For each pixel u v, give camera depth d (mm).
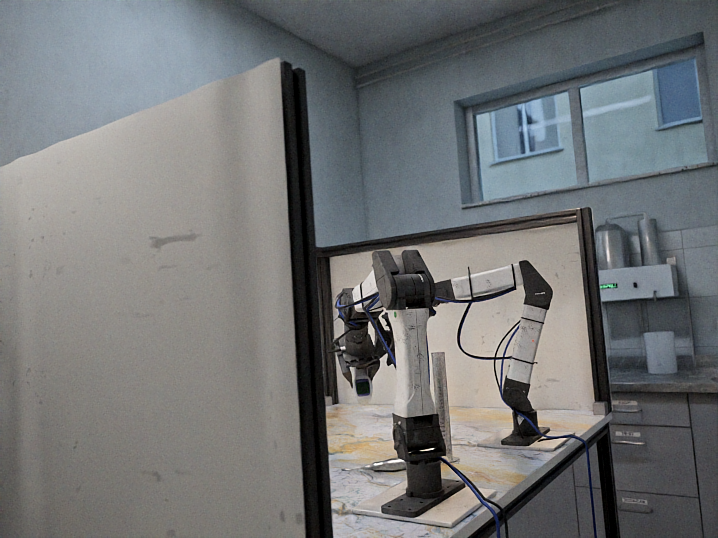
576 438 1463
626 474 2637
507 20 3678
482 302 2155
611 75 3493
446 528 956
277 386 679
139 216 831
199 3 3095
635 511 2575
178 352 779
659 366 2843
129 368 833
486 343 2142
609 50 3341
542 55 3550
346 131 4113
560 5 3501
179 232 786
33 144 2298
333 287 2526
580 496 2741
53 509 922
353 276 2467
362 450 1566
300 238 696
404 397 1097
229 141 740
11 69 2258
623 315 3246
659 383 2551
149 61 2793
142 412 812
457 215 3818
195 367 759
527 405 1514
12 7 2285
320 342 707
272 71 702
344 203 4002
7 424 1014
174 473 775
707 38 3077
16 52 2280
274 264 689
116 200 863
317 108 3860
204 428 746
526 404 1515
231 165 737
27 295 986
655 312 3160
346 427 1918
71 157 930
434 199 3913
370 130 4210
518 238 2087
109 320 865
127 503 825
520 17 3633
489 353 2135
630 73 3451
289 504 660
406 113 4053
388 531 960
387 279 1106
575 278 1972
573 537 2752
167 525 777
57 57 2416
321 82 3927
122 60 2671
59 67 2419
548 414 1909
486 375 2137
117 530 838
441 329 2236
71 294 916
